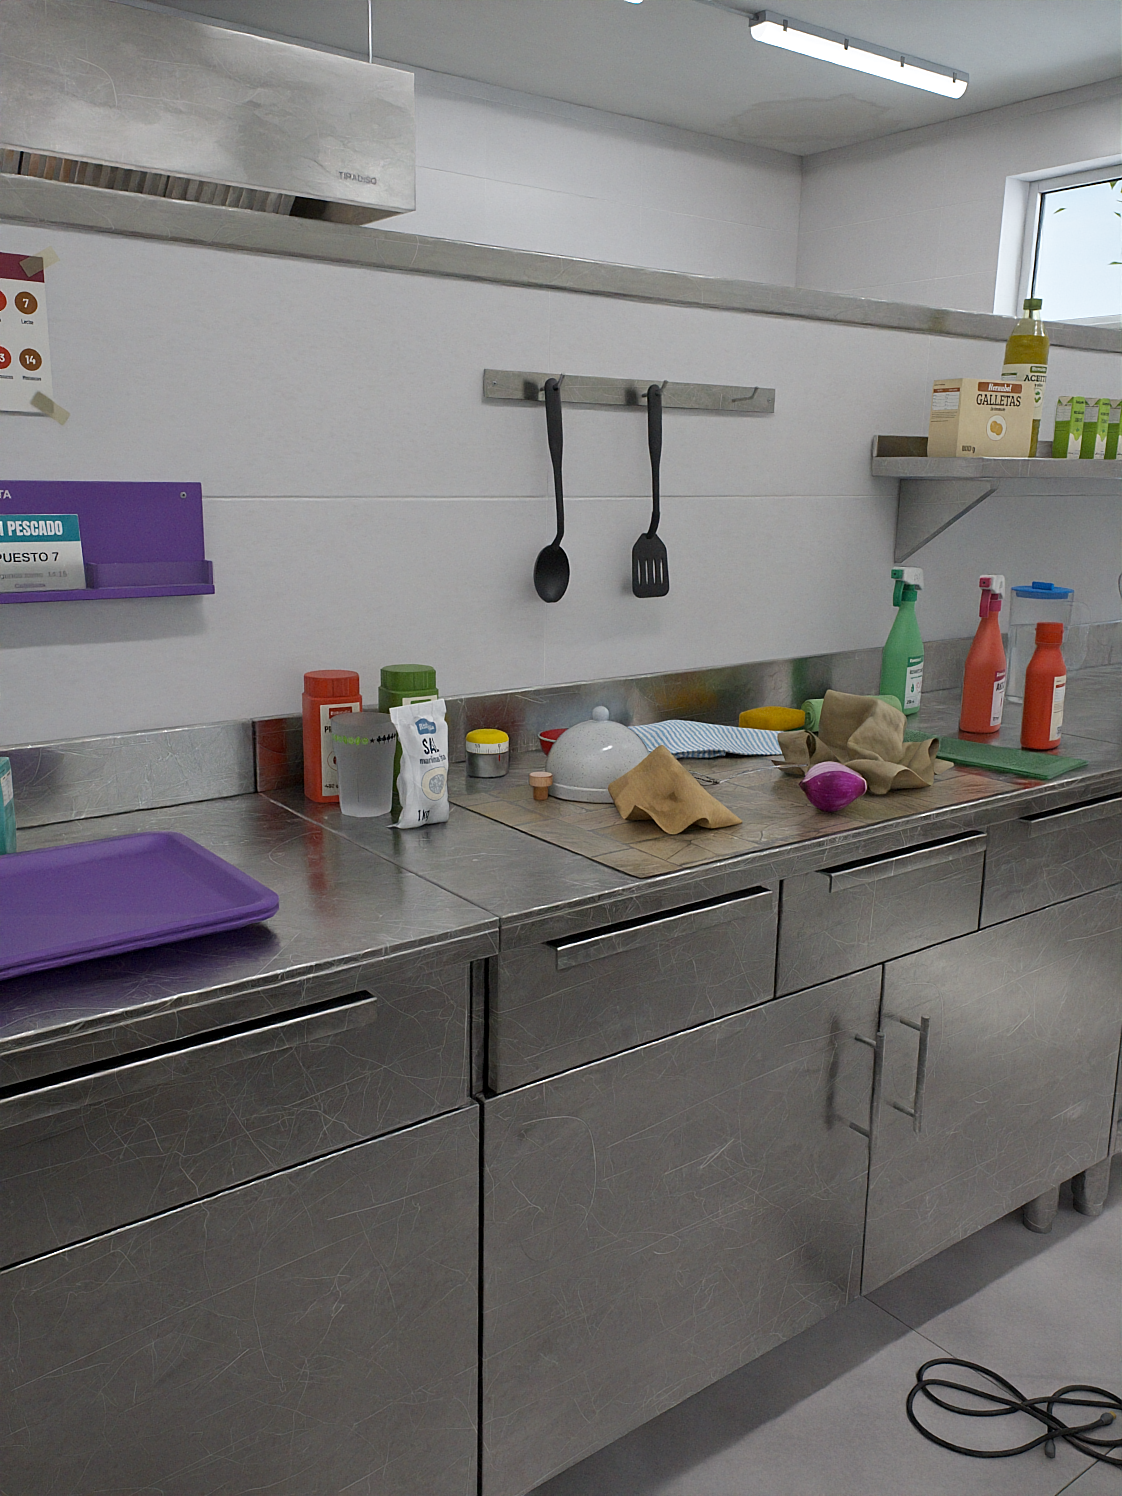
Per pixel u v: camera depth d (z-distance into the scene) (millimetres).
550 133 5687
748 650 2248
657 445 1971
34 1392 1068
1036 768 1877
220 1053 1076
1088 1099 2105
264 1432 1217
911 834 1626
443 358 1771
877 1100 1665
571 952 1300
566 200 5801
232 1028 1097
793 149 6497
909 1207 1835
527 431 1878
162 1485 1160
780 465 2212
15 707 1508
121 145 3692
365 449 1723
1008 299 5908
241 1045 1087
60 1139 1041
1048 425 2671
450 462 1808
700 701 2160
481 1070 1328
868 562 2402
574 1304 1446
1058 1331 1974
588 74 5309
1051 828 1821
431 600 1830
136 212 1484
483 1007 1314
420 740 1516
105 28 3615
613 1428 1526
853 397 2294
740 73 5271
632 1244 1488
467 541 1849
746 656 2248
